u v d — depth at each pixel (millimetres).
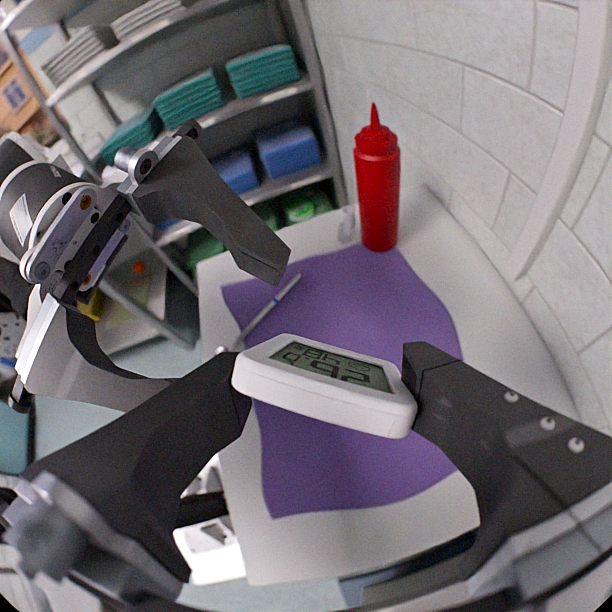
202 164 113
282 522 237
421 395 80
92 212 104
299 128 964
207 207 107
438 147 359
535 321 279
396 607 170
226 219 107
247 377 81
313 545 216
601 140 107
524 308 297
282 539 225
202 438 76
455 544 594
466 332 303
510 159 229
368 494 236
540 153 182
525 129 185
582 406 201
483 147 263
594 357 180
